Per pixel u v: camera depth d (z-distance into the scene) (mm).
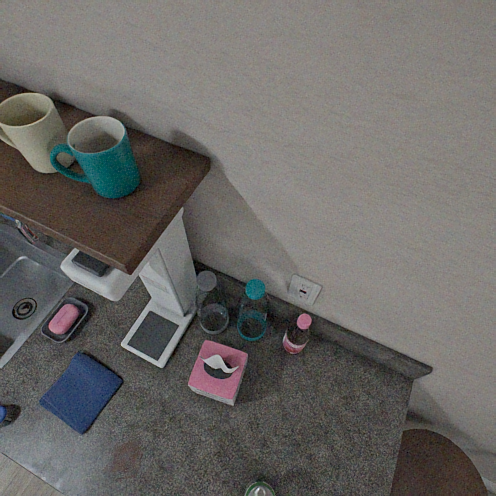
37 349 919
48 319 941
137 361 912
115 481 770
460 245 481
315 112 418
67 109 629
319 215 570
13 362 899
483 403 866
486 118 335
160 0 391
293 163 503
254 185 585
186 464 792
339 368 919
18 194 519
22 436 811
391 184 452
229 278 941
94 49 499
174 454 802
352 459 808
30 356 908
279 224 643
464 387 842
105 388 857
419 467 1015
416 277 584
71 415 828
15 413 836
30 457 790
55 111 493
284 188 556
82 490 760
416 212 470
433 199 440
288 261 738
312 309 878
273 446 817
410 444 1046
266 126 470
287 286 837
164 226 520
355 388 893
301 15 337
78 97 609
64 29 494
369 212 512
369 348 873
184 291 876
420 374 859
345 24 326
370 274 639
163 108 533
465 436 1136
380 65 341
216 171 601
